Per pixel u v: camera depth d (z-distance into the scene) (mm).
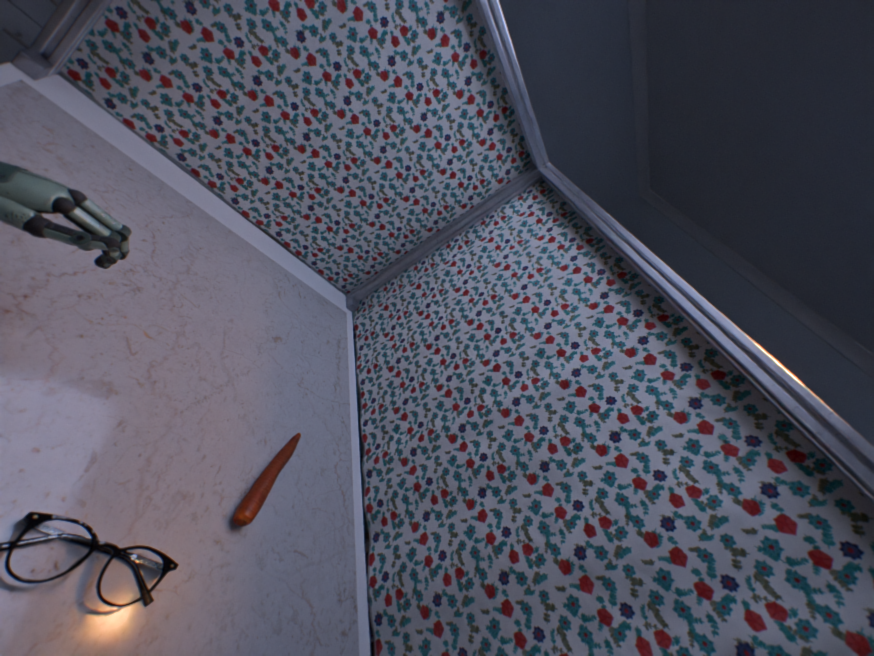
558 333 608
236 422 499
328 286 953
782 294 1978
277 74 610
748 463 391
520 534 475
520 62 1883
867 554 318
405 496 604
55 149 473
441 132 744
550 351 601
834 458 347
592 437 493
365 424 746
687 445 431
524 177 838
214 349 530
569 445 504
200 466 426
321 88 638
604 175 2612
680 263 2406
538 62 1906
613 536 420
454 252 897
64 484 316
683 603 364
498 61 656
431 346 762
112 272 454
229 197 742
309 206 802
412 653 475
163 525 364
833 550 329
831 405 1687
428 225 911
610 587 400
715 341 447
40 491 302
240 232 735
